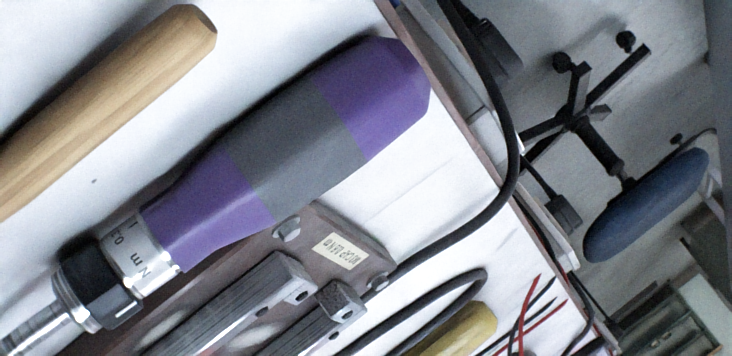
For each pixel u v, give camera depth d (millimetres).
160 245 378
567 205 1216
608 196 5492
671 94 4645
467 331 831
